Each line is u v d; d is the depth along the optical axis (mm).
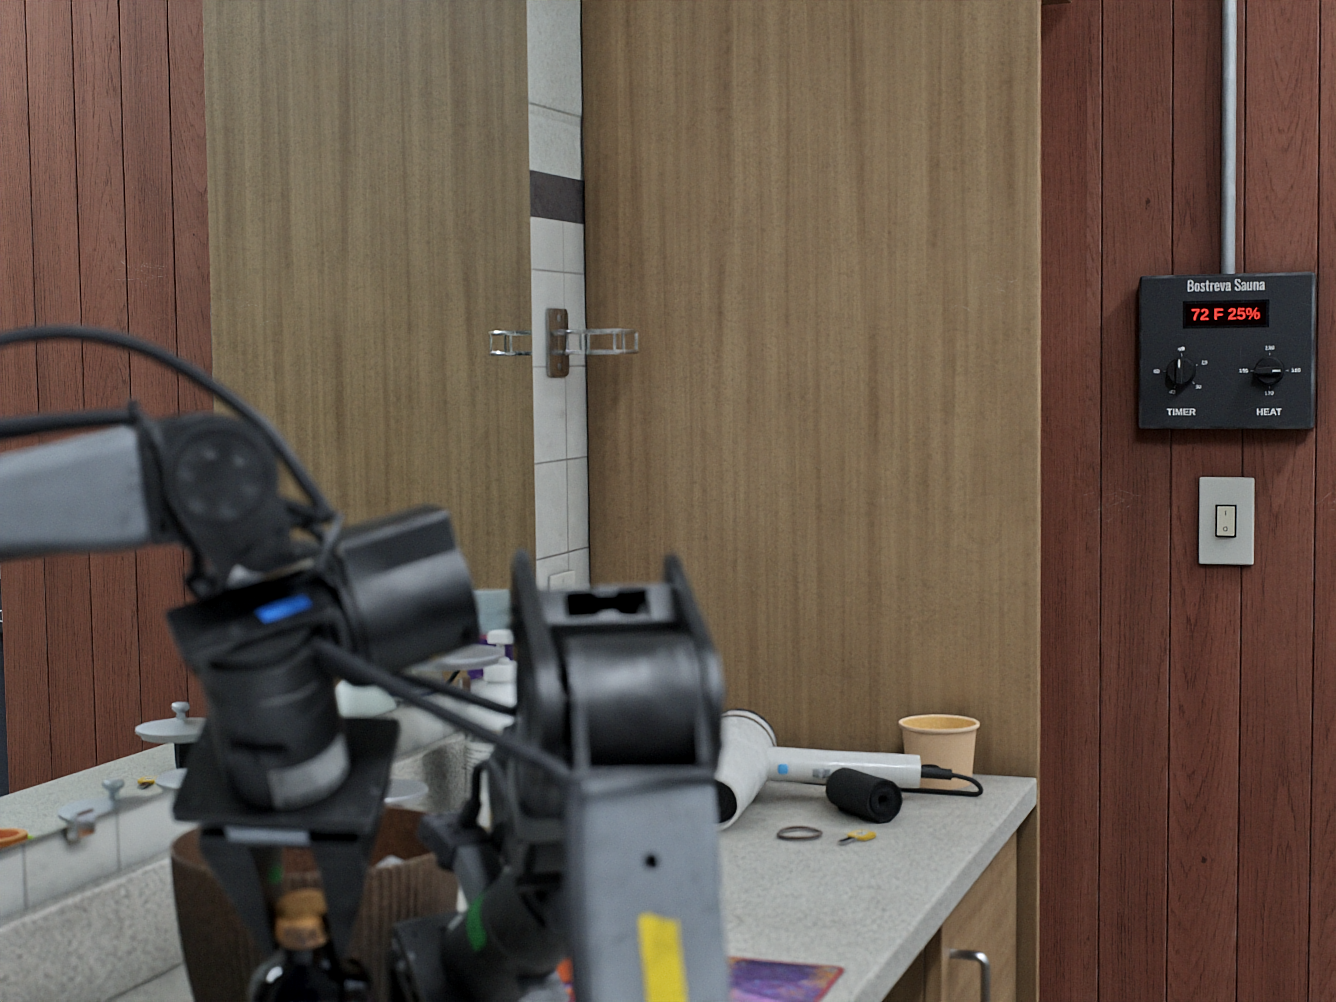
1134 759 2627
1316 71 2481
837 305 2251
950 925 1884
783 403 2282
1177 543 2586
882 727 2269
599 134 2338
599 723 802
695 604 861
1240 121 2519
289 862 1400
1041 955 2692
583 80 2340
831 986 1482
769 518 2299
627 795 794
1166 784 2615
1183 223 2553
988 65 2169
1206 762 2594
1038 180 2161
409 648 917
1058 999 2688
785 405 2282
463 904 1721
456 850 1175
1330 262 2493
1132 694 2622
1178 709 2602
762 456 2296
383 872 1233
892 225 2221
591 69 2336
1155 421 2541
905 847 1901
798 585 2292
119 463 860
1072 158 2597
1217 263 2542
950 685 2237
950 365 2209
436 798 1970
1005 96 2165
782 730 2313
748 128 2272
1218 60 2522
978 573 2216
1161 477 2587
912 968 1859
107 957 1464
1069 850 2667
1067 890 2673
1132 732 2626
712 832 798
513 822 1027
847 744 2286
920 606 2242
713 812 801
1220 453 2558
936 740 2143
